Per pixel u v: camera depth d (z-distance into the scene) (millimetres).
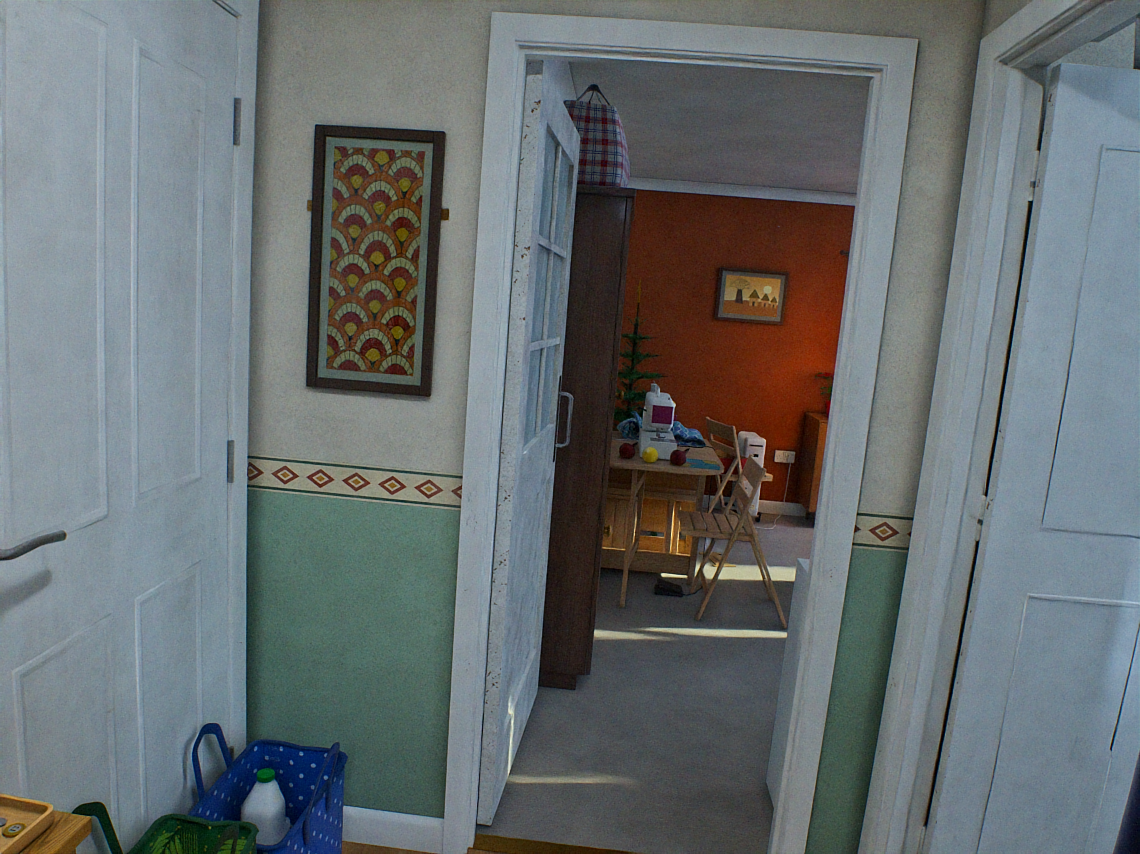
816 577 1858
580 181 2746
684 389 5873
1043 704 1690
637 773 2444
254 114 1734
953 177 1679
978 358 1626
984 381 1643
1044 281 1560
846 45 1643
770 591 3860
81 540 1304
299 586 1941
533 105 1826
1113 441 1592
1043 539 1637
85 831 881
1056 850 1737
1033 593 1655
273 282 1829
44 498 1207
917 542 1735
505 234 1776
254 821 1805
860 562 1824
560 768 2439
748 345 5788
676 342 5825
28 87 1090
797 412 5834
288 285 1828
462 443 1853
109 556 1385
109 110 1272
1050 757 1706
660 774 2447
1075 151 1517
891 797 1802
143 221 1397
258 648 1976
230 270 1731
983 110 1574
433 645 1937
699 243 5703
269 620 1962
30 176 1114
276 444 1889
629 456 3658
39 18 1095
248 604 1959
